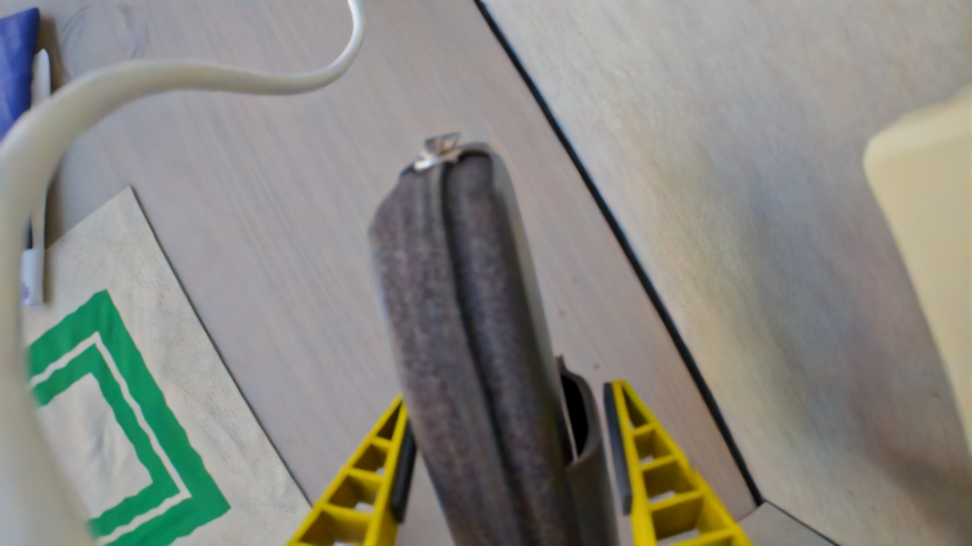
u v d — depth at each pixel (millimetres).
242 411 287
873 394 164
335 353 293
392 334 95
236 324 289
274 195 291
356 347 294
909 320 132
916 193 64
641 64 195
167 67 79
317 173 293
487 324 93
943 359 73
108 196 283
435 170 107
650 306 307
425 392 97
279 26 292
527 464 102
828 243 151
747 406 273
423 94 298
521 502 104
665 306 313
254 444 288
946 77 87
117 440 281
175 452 284
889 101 104
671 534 96
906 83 97
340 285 294
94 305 281
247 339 290
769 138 152
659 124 208
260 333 290
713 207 205
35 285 270
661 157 222
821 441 214
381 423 119
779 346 211
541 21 252
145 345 283
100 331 281
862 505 202
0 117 258
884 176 68
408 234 96
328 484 292
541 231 303
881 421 165
